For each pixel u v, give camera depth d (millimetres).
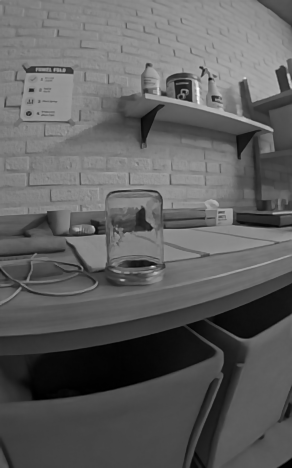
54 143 929
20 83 847
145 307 297
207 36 1189
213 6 1213
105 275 362
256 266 372
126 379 868
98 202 1018
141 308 295
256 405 522
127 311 288
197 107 906
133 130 1052
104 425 314
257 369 461
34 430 268
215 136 1223
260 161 1370
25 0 788
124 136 1038
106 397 301
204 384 377
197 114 979
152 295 299
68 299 267
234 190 1295
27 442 266
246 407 499
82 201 993
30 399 589
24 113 868
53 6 842
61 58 902
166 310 309
